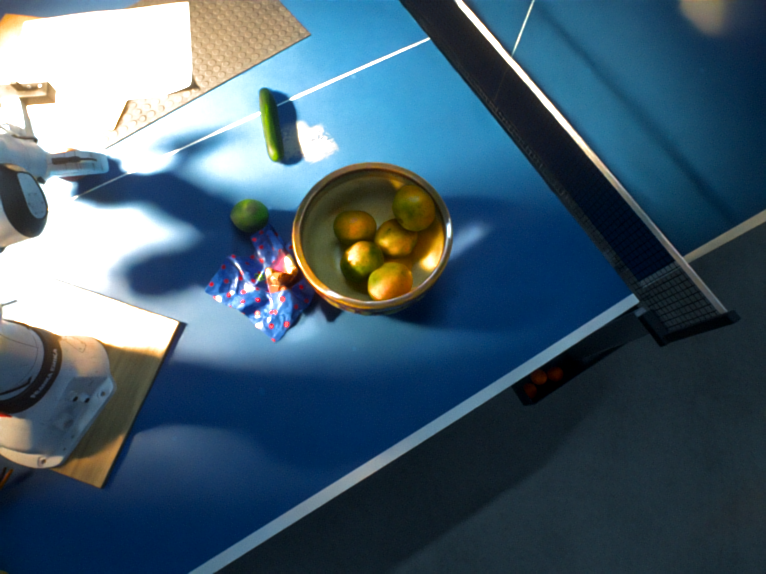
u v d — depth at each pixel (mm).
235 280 833
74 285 833
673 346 1582
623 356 1567
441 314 825
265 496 720
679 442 1474
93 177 911
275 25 1052
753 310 1632
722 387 1536
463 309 828
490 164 934
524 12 1172
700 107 883
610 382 1537
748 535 1384
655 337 832
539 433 1478
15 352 587
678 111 928
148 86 984
